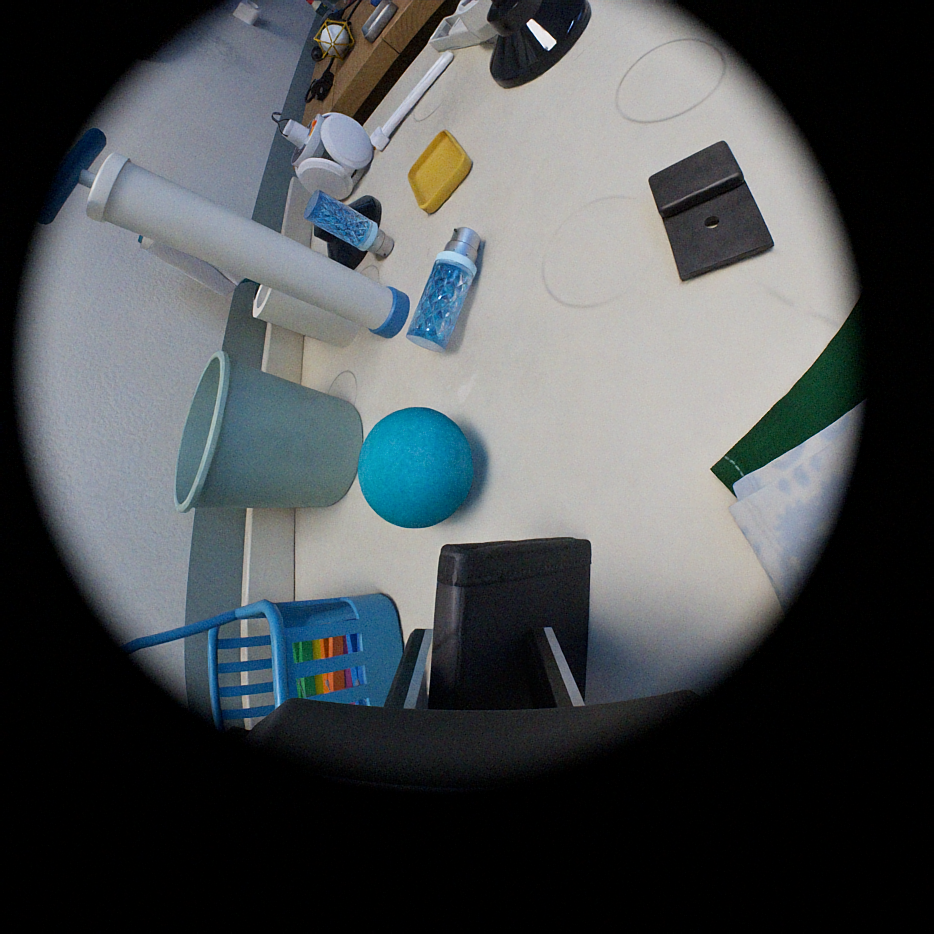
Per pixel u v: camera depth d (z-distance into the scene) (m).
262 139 0.703
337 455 0.315
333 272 0.298
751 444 0.129
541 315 0.233
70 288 0.343
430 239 0.354
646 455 0.166
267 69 0.853
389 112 0.548
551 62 0.291
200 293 0.459
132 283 0.399
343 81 0.646
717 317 0.159
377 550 0.283
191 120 0.585
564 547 0.155
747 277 0.153
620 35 0.246
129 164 0.206
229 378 0.269
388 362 0.346
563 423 0.202
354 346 0.405
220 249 0.246
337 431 0.320
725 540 0.133
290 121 0.487
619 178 0.218
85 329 0.340
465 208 0.326
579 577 0.160
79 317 0.340
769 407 0.135
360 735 0.064
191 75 0.637
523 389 0.227
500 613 0.120
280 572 0.354
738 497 0.127
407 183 0.425
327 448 0.308
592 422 0.190
